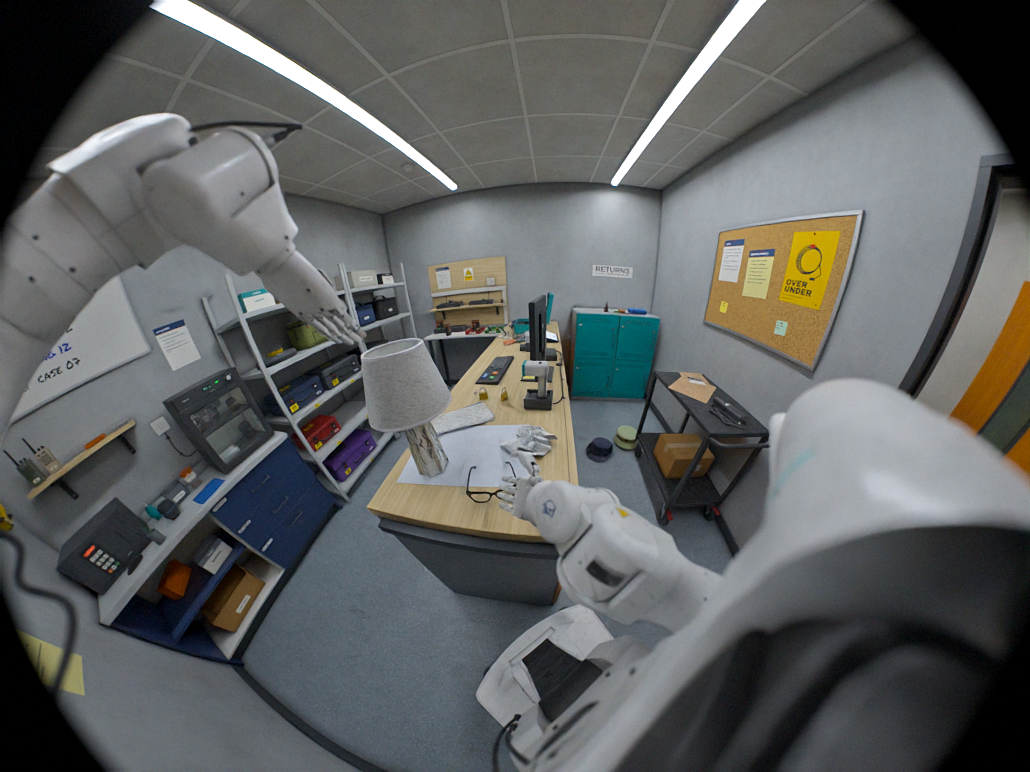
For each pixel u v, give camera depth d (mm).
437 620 894
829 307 475
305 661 557
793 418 85
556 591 770
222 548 584
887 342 266
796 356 689
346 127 582
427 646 773
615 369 2490
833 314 462
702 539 1155
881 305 262
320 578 977
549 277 2411
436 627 862
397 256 2365
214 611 473
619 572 169
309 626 718
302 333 1165
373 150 868
